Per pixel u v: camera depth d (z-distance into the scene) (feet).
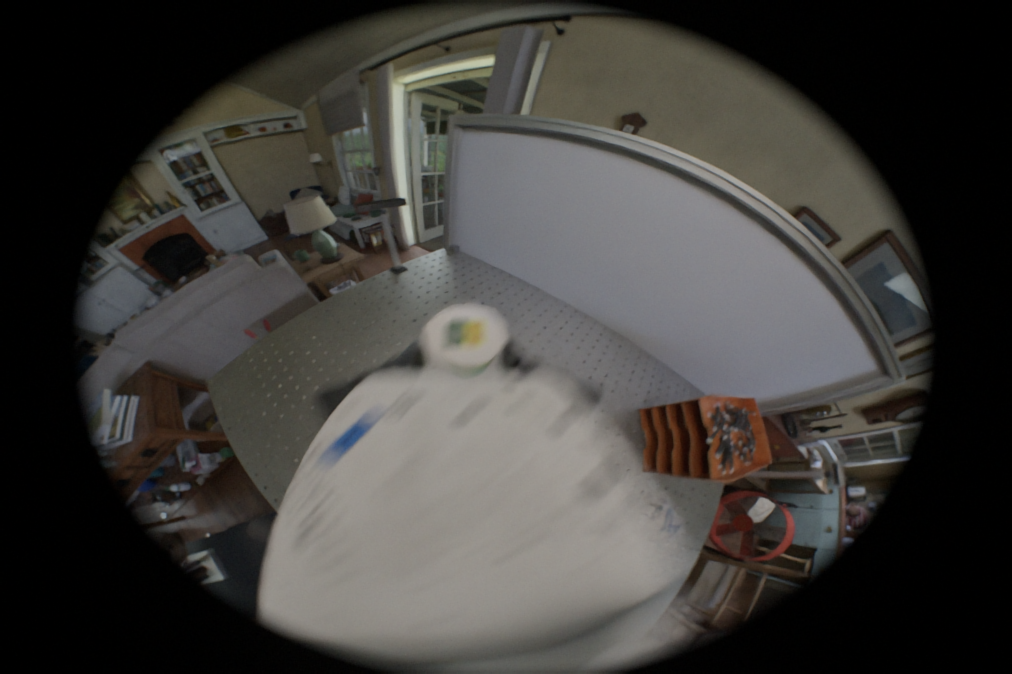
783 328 1.018
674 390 2.127
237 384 1.140
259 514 1.442
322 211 2.304
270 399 1.195
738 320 1.334
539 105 1.542
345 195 5.974
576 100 1.275
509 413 0.199
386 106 1.953
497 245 2.544
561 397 0.248
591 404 0.303
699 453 1.084
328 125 2.941
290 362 1.451
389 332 1.900
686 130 1.003
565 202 1.578
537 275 2.598
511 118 0.946
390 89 1.523
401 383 0.243
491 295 2.497
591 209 1.503
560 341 2.244
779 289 0.889
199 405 1.719
